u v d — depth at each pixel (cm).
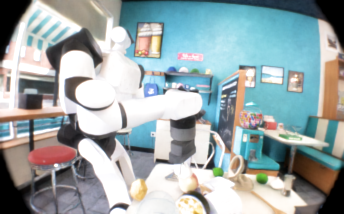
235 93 175.8
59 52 43.5
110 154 72.0
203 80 301.3
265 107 290.5
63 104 32.9
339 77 254.0
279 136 206.5
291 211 50.0
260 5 278.6
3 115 85.2
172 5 302.0
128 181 74.8
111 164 63.7
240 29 289.9
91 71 38.9
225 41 294.0
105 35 285.9
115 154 78.3
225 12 291.5
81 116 31.7
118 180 65.1
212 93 300.4
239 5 287.9
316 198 168.9
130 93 71.0
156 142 267.7
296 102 283.3
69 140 68.2
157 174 76.1
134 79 71.5
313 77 277.3
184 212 43.9
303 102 281.7
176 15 302.0
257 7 284.1
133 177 74.2
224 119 218.7
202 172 82.6
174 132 48.9
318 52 273.7
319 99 277.4
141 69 89.5
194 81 303.2
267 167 169.0
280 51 283.1
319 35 271.4
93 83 32.1
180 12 300.9
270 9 281.4
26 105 123.1
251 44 288.8
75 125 35.0
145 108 37.5
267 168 169.2
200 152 260.2
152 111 38.8
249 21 287.2
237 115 167.3
